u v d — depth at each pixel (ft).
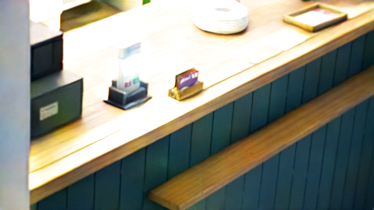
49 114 8.342
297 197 11.404
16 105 6.473
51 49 8.453
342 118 11.731
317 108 10.748
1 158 6.508
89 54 9.904
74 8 16.678
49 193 7.738
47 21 15.356
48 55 8.445
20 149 6.627
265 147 9.869
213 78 9.599
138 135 8.451
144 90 9.030
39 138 8.278
